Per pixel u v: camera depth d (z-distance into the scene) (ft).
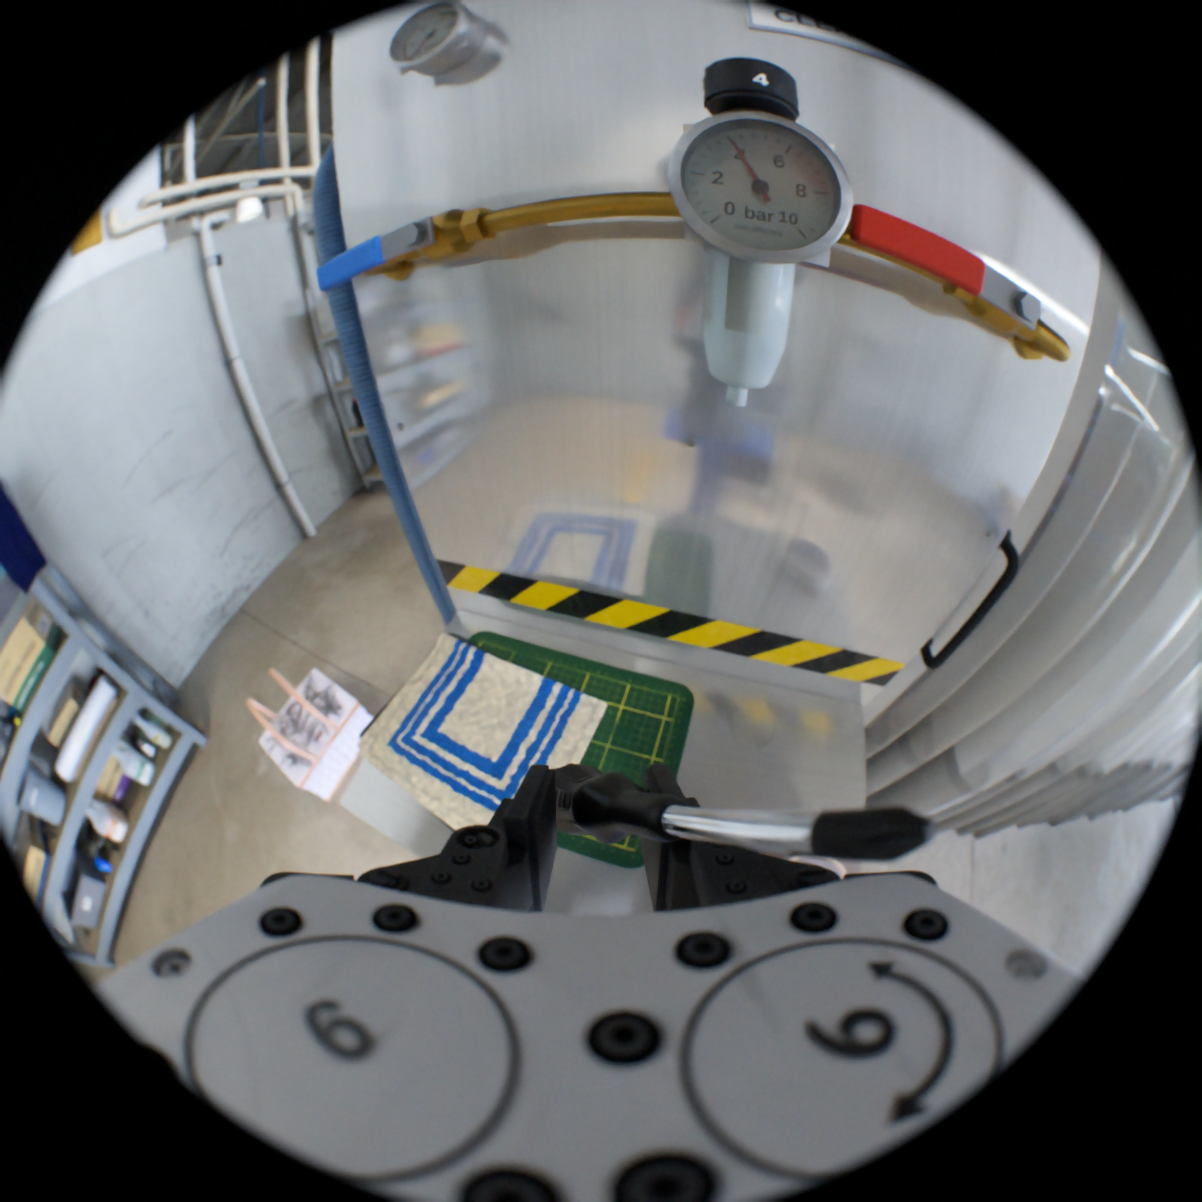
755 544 0.961
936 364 0.429
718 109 0.174
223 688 4.690
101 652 2.015
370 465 9.292
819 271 0.423
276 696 4.659
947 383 0.441
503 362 0.802
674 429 0.810
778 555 0.956
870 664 1.100
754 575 1.037
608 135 0.317
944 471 0.575
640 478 0.943
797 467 0.759
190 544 4.637
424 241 0.406
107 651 2.861
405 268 0.615
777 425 0.707
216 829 2.973
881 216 0.190
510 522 1.214
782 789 1.085
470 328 0.745
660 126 0.279
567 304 0.652
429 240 0.404
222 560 5.514
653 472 0.917
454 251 0.470
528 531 1.218
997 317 0.208
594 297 0.625
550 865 0.289
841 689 1.251
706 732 1.266
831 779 1.076
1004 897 1.657
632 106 0.249
